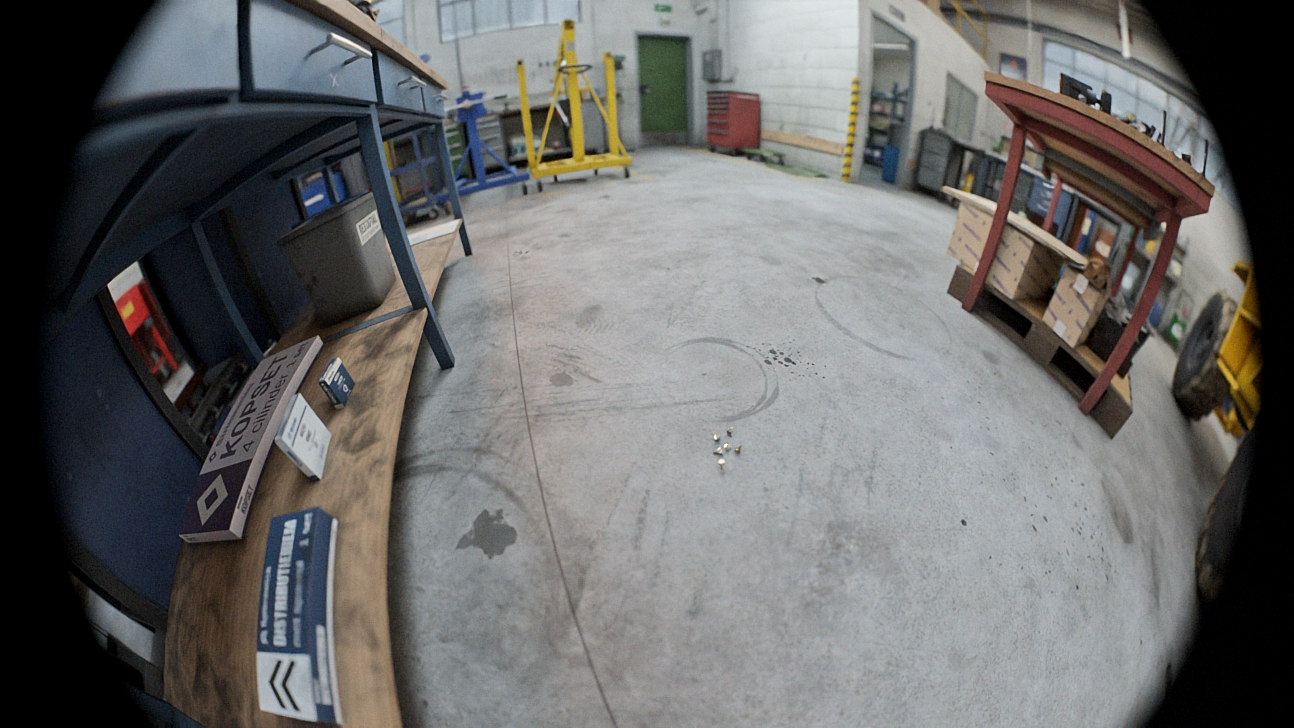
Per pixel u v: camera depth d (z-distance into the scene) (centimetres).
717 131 407.3
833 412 69.9
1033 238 67.9
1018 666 19.5
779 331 93.6
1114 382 44.9
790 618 39.7
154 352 84.2
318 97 22.9
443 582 44.2
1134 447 36.2
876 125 527.0
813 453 62.3
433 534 50.8
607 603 43.6
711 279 118.5
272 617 16.2
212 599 14.6
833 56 237.9
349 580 25.8
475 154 220.6
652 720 29.9
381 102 44.5
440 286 129.2
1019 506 42.9
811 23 233.6
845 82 244.5
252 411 41.7
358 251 65.8
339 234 59.9
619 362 85.7
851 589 41.3
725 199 211.1
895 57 392.4
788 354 85.7
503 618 40.8
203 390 54.6
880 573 42.2
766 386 77.2
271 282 72.7
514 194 267.5
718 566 47.5
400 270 65.9
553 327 99.1
